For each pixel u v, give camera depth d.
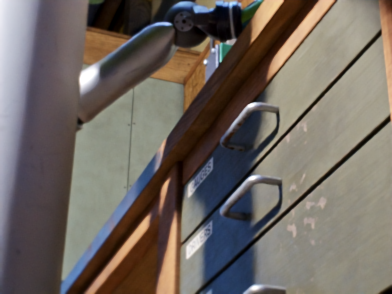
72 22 1.179
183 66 4.306
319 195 0.977
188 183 1.420
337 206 0.933
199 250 1.309
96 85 1.405
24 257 0.991
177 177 1.461
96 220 3.751
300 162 1.040
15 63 1.100
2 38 1.117
